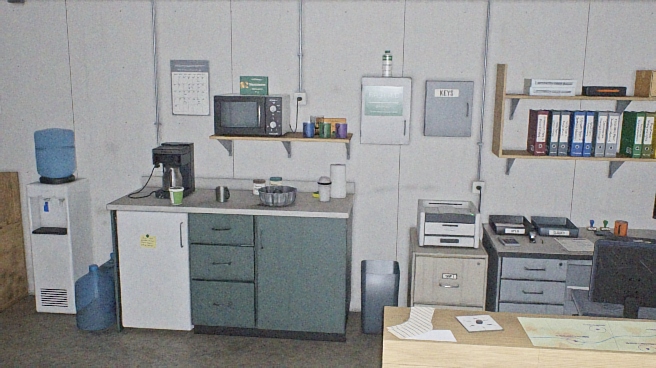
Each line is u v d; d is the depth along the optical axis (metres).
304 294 3.982
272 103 3.991
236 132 4.052
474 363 1.788
